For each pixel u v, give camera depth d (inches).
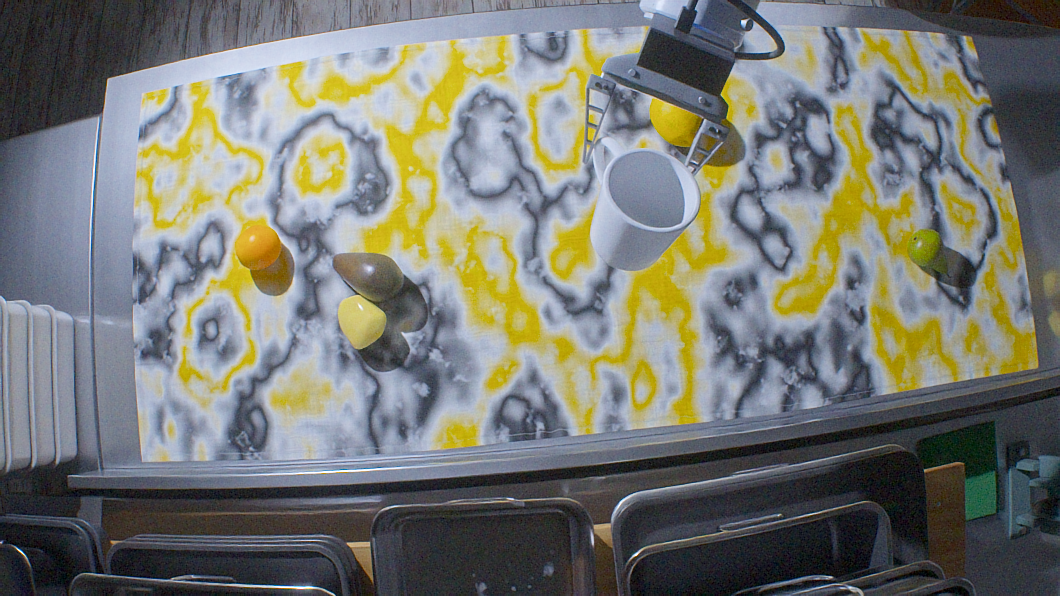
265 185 38.26
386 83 39.05
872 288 37.97
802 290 37.90
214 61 39.25
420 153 38.55
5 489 67.78
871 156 38.96
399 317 37.46
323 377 37.01
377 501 36.34
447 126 38.76
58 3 75.53
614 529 29.14
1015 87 39.94
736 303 37.77
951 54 40.02
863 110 39.31
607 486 36.61
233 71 39.16
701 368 37.35
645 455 32.95
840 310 37.79
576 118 38.90
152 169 38.32
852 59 39.73
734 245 38.14
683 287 37.84
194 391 36.81
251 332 37.25
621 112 38.98
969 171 38.97
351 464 35.16
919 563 21.90
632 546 29.65
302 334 37.27
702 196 38.41
